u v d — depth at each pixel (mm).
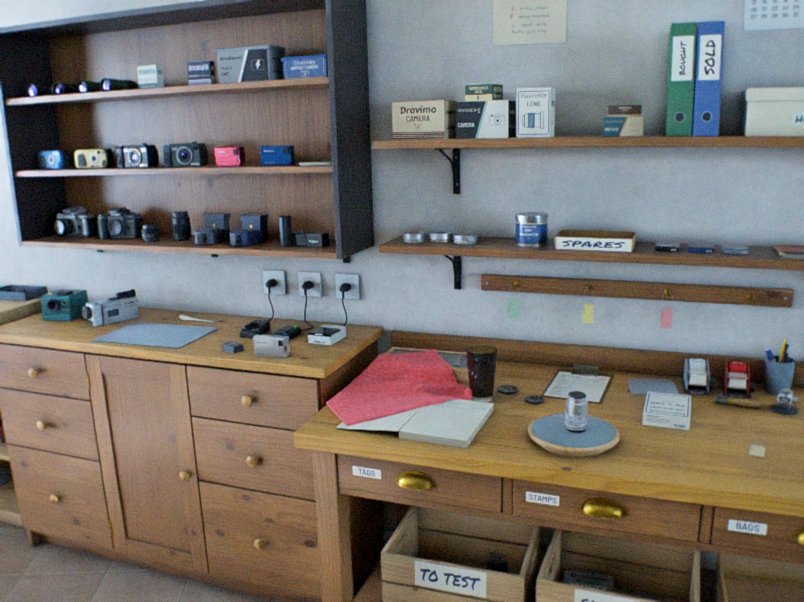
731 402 1844
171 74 2439
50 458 2477
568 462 1571
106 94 2280
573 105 2019
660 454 1592
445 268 2270
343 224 2102
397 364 2104
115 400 2309
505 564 2067
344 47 2033
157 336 2330
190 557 2348
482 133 1964
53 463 2478
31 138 2555
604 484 1515
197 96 2423
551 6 1974
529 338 2227
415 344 2345
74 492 2475
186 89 2171
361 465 1767
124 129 2561
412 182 2241
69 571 2508
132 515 2409
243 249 2225
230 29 2321
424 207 2246
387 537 2577
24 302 2696
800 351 1958
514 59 2045
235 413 2136
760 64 1828
